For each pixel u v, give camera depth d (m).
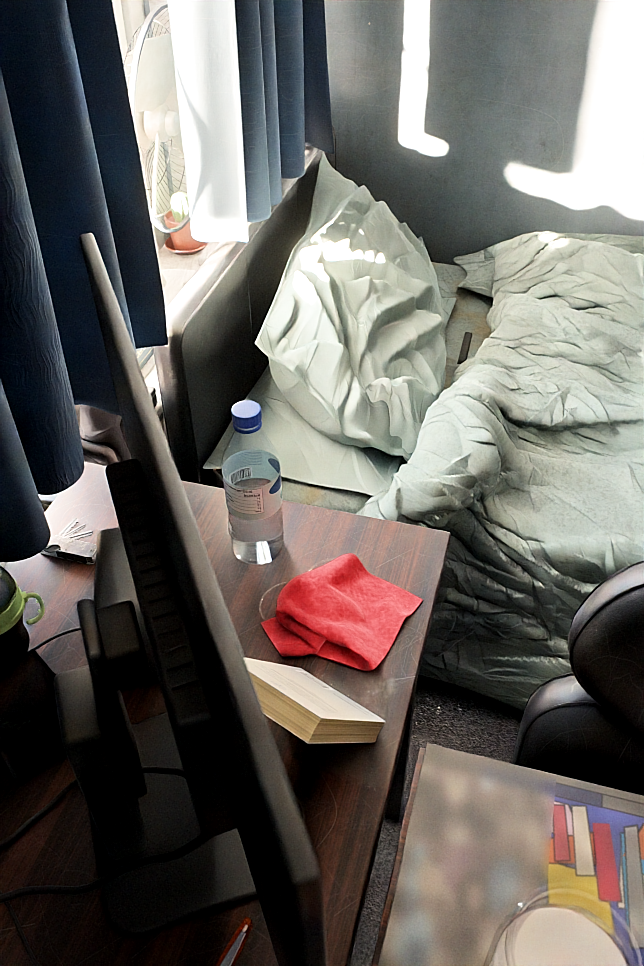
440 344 1.582
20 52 0.832
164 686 0.505
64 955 0.699
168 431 1.453
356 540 1.052
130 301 1.202
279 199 1.575
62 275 1.009
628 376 1.630
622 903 0.704
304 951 0.349
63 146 0.894
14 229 0.831
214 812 0.562
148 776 0.803
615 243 1.978
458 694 1.720
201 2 1.225
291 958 0.420
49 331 0.921
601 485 1.433
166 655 0.523
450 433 1.377
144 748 0.826
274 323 1.436
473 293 1.974
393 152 2.002
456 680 1.606
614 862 0.729
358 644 0.908
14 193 0.815
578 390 1.492
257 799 0.358
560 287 1.757
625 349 1.621
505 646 1.515
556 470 1.448
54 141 0.891
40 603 0.890
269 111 1.459
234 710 0.358
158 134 1.413
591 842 0.742
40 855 0.762
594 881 0.717
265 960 0.695
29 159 0.912
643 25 1.688
